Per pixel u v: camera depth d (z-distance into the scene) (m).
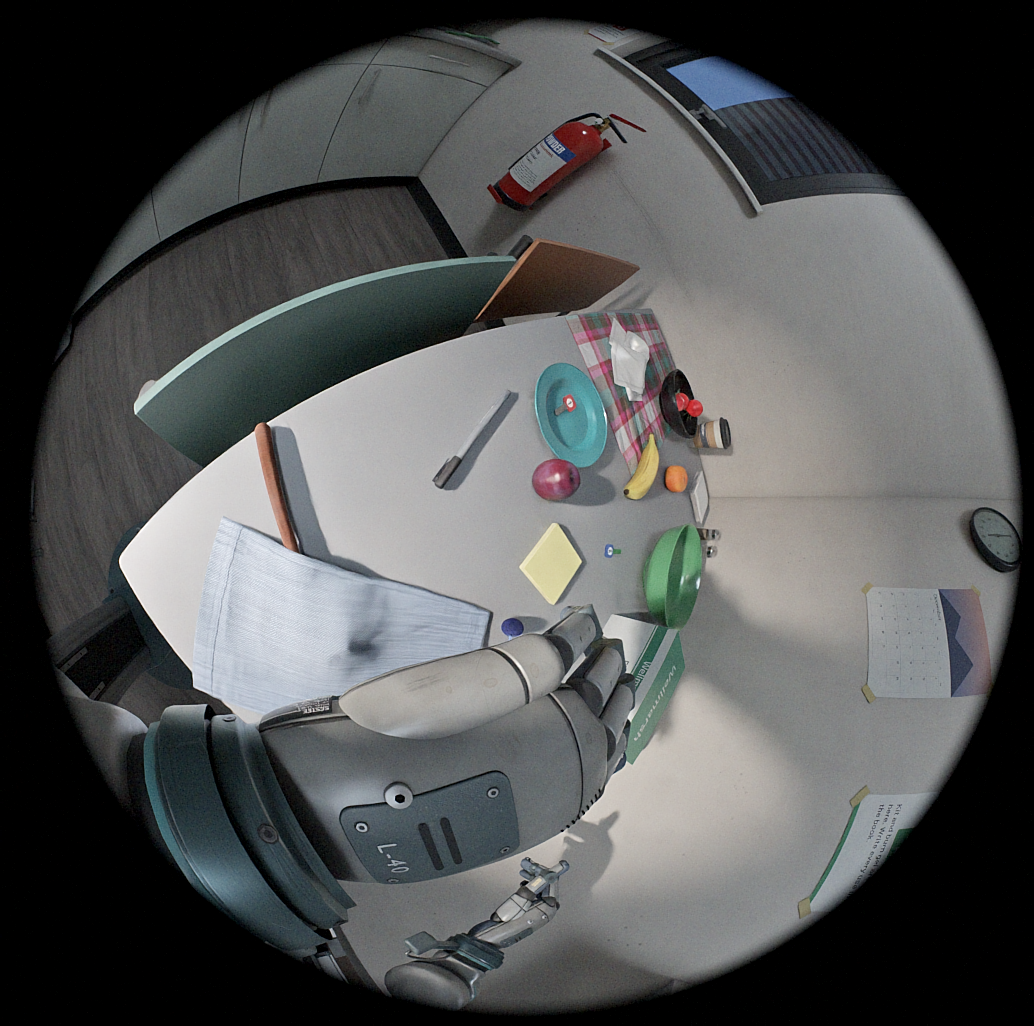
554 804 0.053
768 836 0.138
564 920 0.139
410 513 0.253
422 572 0.261
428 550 0.265
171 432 0.103
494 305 0.426
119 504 0.258
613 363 0.472
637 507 0.522
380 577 0.234
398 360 0.237
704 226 0.422
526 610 0.346
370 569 0.229
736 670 0.433
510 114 0.336
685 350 0.717
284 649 0.166
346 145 0.305
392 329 0.256
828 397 0.472
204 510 0.132
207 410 0.129
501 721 0.060
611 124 0.248
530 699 0.067
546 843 0.296
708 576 0.677
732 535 0.745
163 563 0.103
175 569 0.111
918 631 0.166
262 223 0.400
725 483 0.881
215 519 0.139
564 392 0.379
